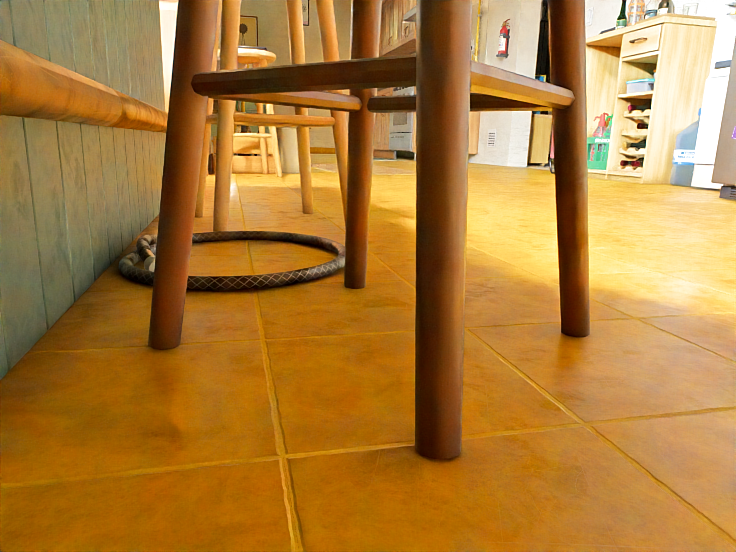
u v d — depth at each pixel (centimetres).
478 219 139.1
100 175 74.6
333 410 38.0
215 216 105.2
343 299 65.0
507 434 35.4
